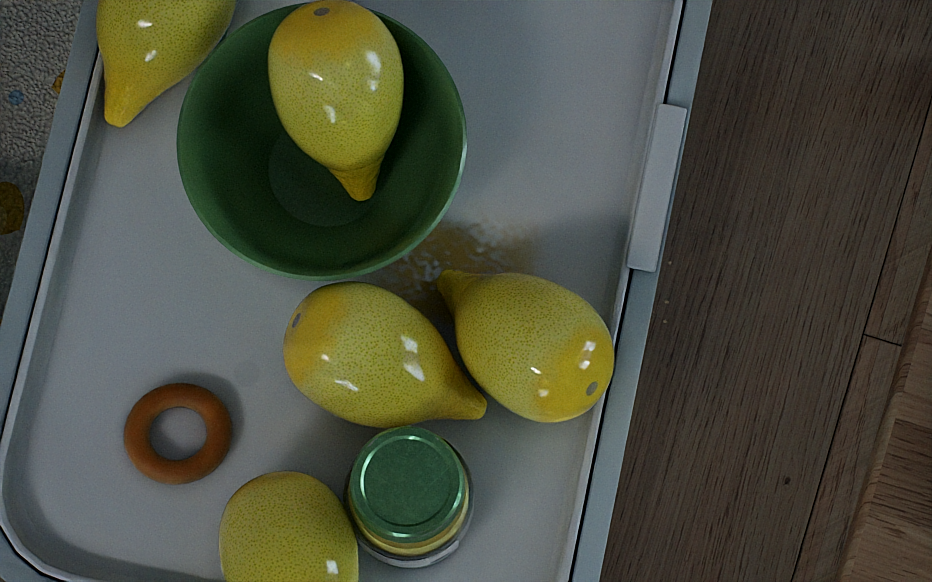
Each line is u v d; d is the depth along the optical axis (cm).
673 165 121.4
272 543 112.8
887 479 119.5
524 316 115.1
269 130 122.5
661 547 194.1
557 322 114.8
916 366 120.7
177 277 122.0
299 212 121.9
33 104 141.7
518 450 120.0
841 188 200.4
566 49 124.5
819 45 203.0
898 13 203.6
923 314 121.3
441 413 118.2
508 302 115.7
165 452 120.1
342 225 121.8
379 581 118.7
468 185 122.9
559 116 123.7
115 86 121.5
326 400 116.0
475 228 122.4
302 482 115.0
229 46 118.9
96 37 123.4
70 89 122.9
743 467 195.4
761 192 200.3
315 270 117.6
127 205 122.8
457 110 118.0
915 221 199.7
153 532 119.2
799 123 201.6
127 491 119.7
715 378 197.0
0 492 118.3
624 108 123.8
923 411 120.2
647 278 120.6
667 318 198.1
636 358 119.7
